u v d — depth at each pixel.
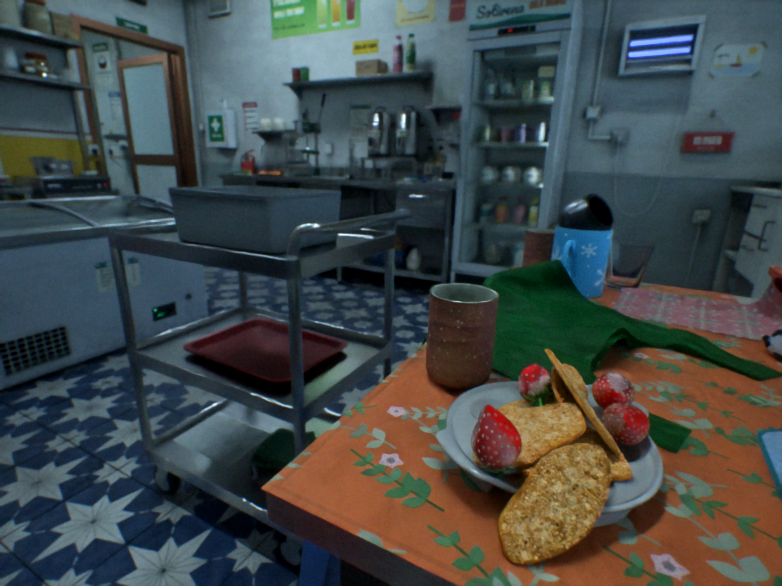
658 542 0.252
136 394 1.125
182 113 4.566
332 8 3.592
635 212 2.902
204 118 4.418
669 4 2.558
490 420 0.259
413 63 3.249
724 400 0.414
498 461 0.255
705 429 0.366
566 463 0.258
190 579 0.984
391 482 0.295
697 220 2.727
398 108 3.531
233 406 1.423
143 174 5.082
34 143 3.417
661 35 2.605
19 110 3.306
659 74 2.657
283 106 4.076
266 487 0.287
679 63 2.597
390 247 1.071
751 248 2.107
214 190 1.110
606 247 0.717
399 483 0.294
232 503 1.026
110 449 1.419
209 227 0.950
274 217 0.858
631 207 2.906
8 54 3.080
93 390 1.779
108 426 1.541
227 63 4.272
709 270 2.783
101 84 5.299
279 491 0.284
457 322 0.388
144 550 1.054
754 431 0.365
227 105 4.407
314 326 1.309
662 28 2.537
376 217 0.872
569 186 3.058
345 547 0.261
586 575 0.230
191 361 1.070
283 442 1.208
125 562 1.021
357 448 0.329
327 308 2.881
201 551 1.055
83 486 1.255
